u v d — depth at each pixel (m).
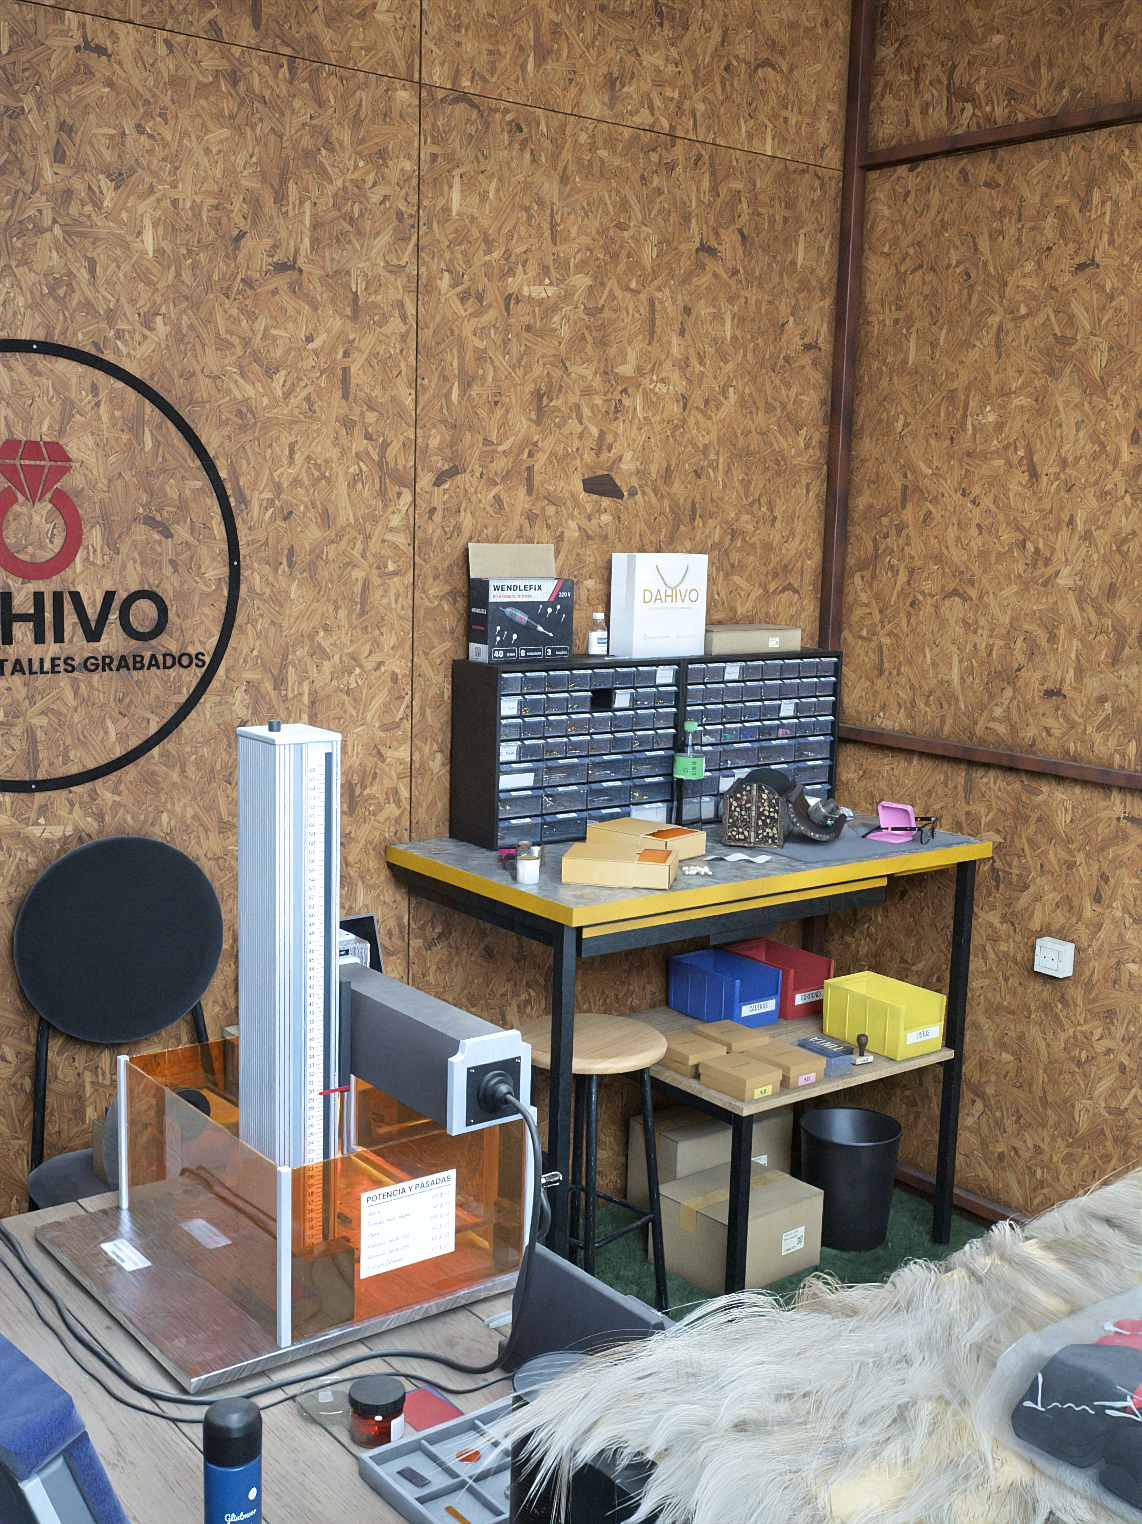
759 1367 1.088
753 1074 3.346
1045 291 3.545
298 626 3.209
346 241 3.153
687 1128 3.842
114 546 2.961
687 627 3.656
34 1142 2.948
